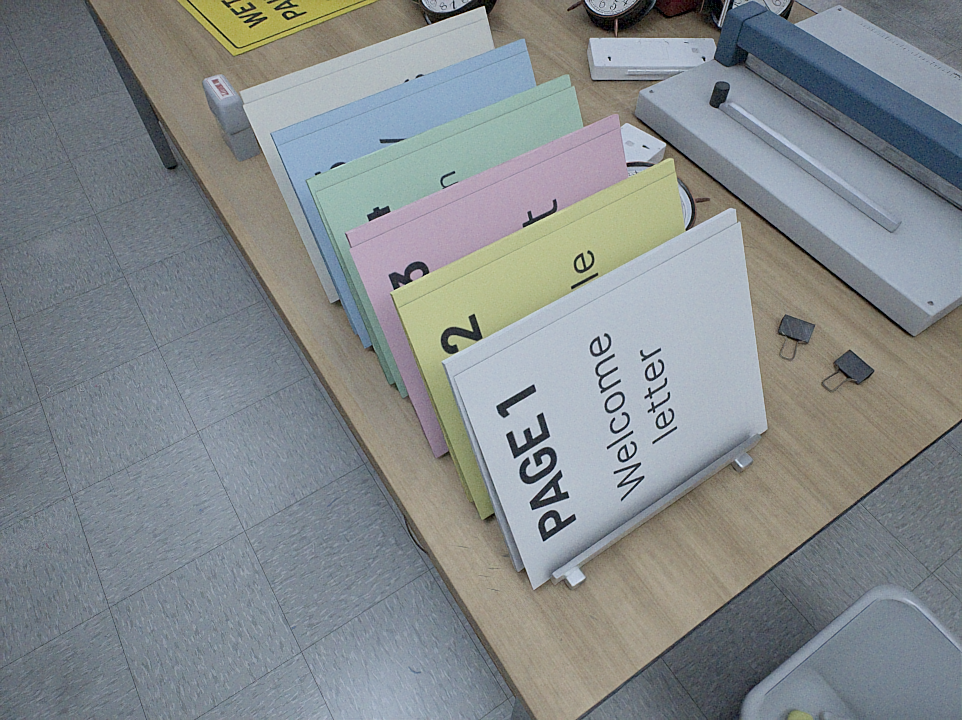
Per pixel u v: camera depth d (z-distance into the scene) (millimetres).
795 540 611
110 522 1557
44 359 1813
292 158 629
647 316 548
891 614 1131
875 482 643
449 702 1347
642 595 584
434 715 1334
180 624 1430
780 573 1491
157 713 1336
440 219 578
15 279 1973
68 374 1786
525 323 494
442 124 626
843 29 1002
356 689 1360
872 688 1251
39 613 1443
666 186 600
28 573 1491
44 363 1806
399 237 565
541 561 570
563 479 556
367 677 1372
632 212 591
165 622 1433
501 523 551
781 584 1477
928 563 1503
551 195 622
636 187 586
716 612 576
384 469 651
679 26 1089
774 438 670
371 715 1334
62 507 1578
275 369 1795
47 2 2836
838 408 689
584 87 997
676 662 1388
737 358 613
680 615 575
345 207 601
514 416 514
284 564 1502
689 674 1375
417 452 661
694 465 627
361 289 630
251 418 1711
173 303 1922
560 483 556
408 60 716
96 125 2375
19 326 1876
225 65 1029
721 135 864
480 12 738
